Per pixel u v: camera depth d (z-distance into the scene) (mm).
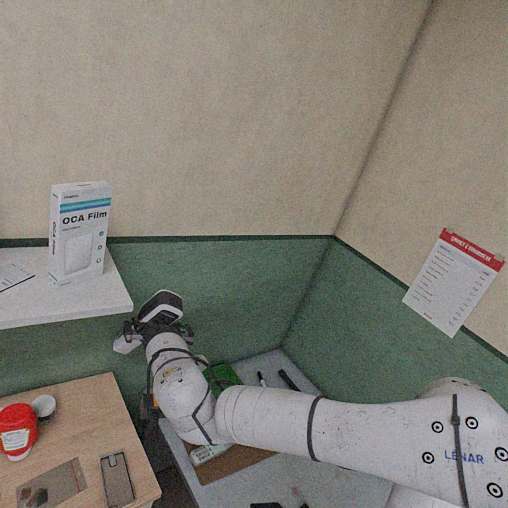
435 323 943
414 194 990
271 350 1470
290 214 1024
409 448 219
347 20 739
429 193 951
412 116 975
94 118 533
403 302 1031
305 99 807
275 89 736
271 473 910
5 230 532
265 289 1164
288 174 922
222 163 765
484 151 813
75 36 446
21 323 424
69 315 471
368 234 1132
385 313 1084
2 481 570
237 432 311
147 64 537
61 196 429
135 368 964
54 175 541
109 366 888
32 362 713
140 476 663
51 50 437
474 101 822
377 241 1104
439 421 215
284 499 845
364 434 242
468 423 204
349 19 741
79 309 483
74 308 480
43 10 408
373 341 1121
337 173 1059
